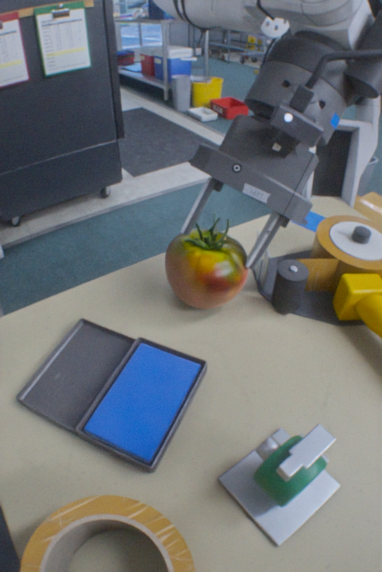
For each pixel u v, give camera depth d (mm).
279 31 335
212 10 340
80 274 1595
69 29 1320
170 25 5592
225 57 5596
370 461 259
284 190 305
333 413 294
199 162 311
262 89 278
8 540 299
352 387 312
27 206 1790
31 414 295
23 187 1713
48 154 1680
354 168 616
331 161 652
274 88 270
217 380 323
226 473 257
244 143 298
